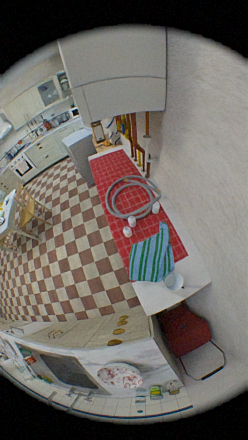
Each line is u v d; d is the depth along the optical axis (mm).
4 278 1235
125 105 225
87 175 1613
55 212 1701
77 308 1138
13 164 1388
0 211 835
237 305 263
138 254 496
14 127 841
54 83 564
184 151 327
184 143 303
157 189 631
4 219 835
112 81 135
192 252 512
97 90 151
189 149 299
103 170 750
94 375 216
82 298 1195
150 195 623
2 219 797
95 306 1155
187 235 546
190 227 519
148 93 196
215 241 364
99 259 1383
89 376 204
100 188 687
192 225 494
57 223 1618
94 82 123
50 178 2079
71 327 731
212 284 449
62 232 1553
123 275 1297
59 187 1919
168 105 240
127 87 165
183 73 92
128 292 1217
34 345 257
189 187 404
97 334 556
